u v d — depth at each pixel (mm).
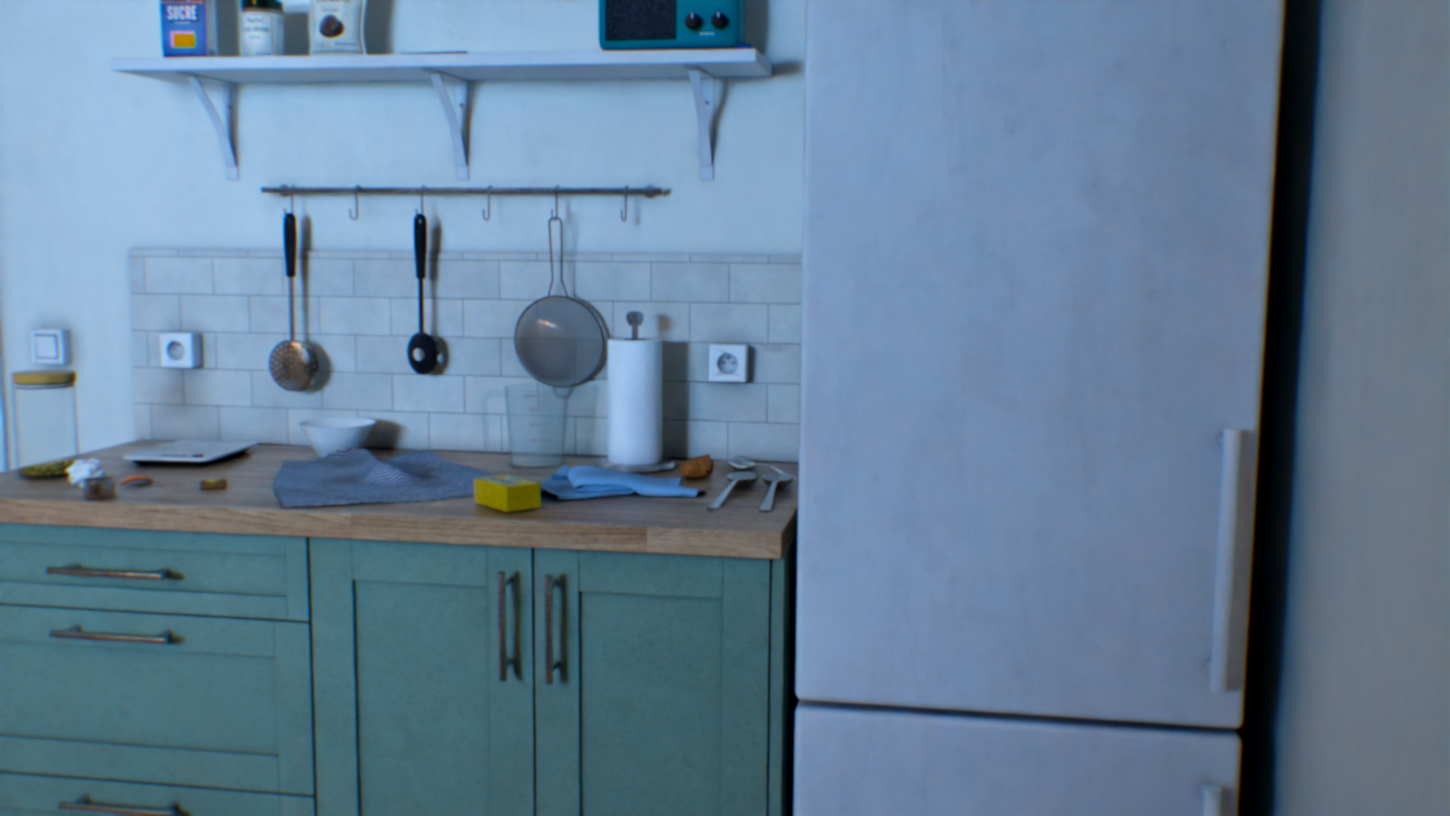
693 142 2522
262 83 2653
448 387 2652
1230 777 1799
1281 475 1918
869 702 1874
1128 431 1768
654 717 2054
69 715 2228
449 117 2536
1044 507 1798
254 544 2125
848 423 1829
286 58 2429
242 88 2661
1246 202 1709
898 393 1813
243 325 2710
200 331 2728
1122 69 1715
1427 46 1368
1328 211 1715
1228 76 1694
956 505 1818
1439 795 1274
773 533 1938
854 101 1776
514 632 2067
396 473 2304
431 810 2137
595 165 2559
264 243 2693
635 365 2420
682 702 2043
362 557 2096
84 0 2696
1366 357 1538
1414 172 1395
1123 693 1810
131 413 2789
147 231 2733
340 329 2676
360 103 2624
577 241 2583
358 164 2640
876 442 1826
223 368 2729
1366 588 1513
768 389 2543
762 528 1961
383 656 2119
